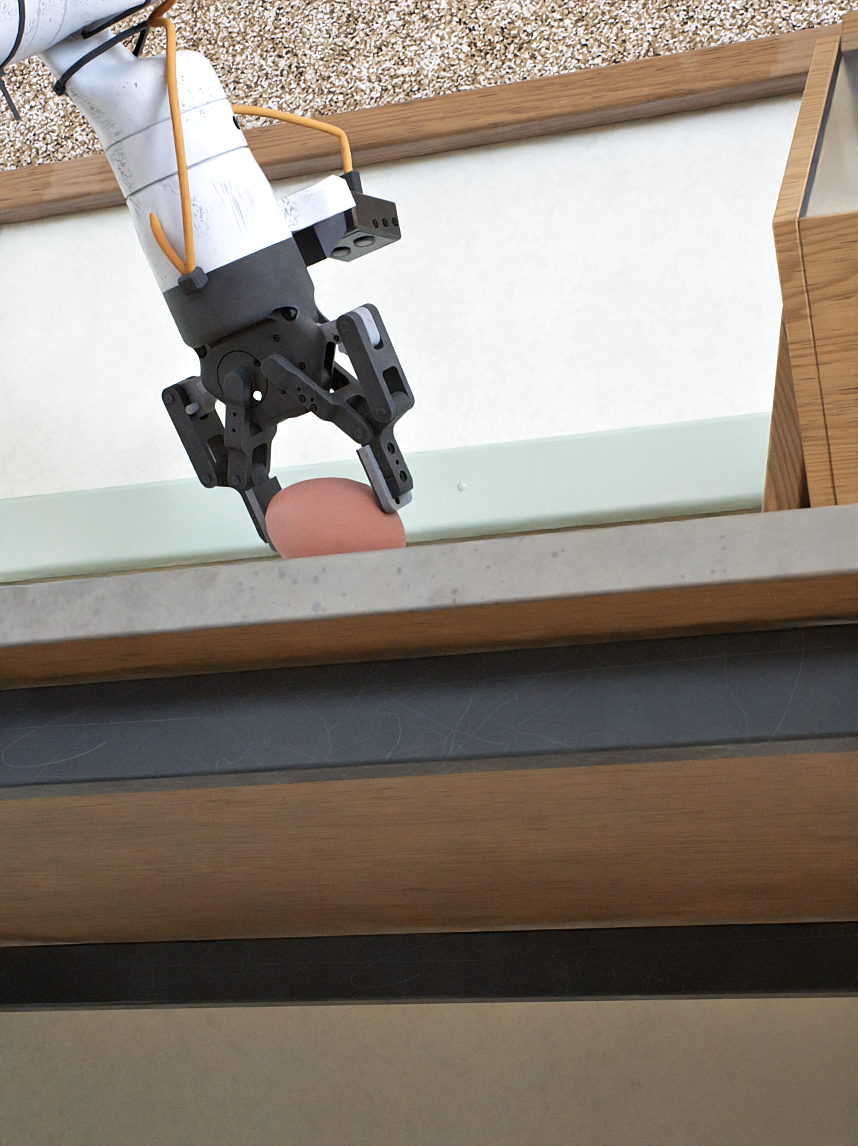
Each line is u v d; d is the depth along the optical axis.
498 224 1.506
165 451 1.555
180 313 1.259
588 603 0.721
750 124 1.456
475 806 0.995
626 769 0.922
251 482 1.309
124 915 1.286
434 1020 1.365
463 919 1.255
